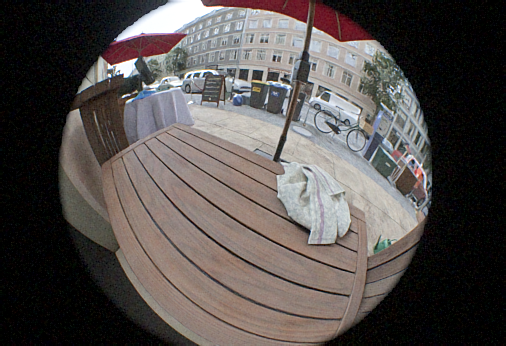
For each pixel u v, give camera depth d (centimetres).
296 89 52.5
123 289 16.1
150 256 14.3
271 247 20.9
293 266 17.7
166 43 126.5
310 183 30.0
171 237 18.8
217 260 17.7
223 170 35.4
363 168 187.7
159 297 8.8
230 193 29.7
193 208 24.9
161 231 19.9
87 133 19.1
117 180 24.2
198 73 487.6
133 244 14.3
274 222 25.3
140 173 28.8
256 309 11.0
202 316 8.5
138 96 57.2
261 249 20.4
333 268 16.2
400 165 151.7
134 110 65.1
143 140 42.6
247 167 37.8
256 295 13.2
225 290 13.5
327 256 18.8
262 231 23.4
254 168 38.0
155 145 40.7
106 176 23.4
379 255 17.0
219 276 15.4
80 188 15.6
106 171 24.8
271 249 20.6
